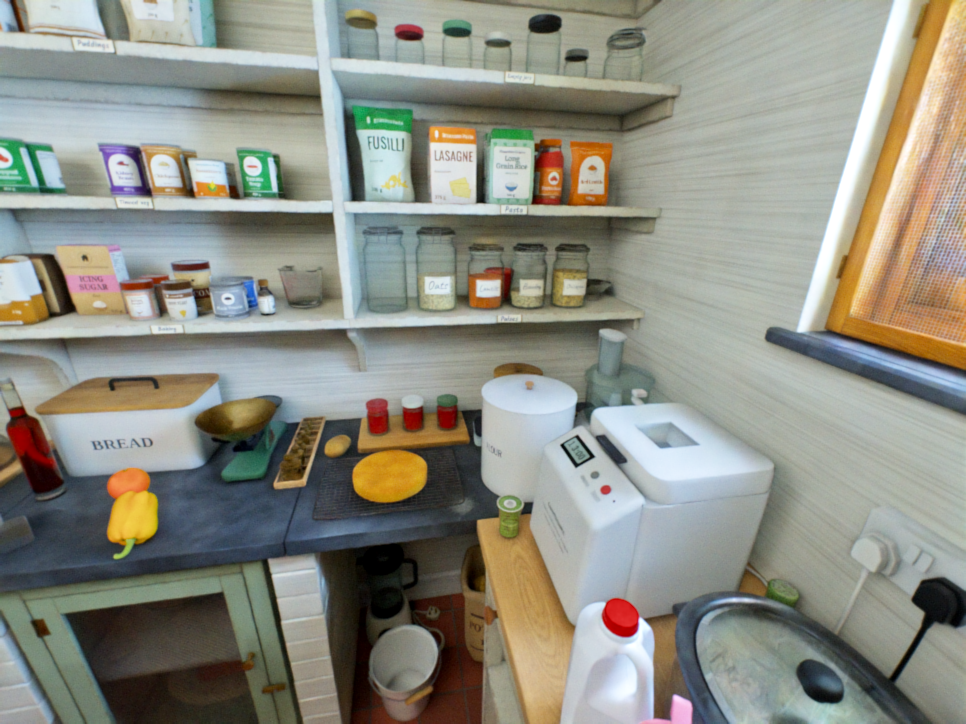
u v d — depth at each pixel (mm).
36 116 1030
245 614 1030
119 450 1119
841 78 667
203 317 1070
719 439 766
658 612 757
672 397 1131
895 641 633
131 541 885
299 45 1076
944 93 590
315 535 949
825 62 690
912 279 698
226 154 1129
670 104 1059
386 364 1422
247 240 1212
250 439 1092
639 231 1244
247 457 1178
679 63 1035
